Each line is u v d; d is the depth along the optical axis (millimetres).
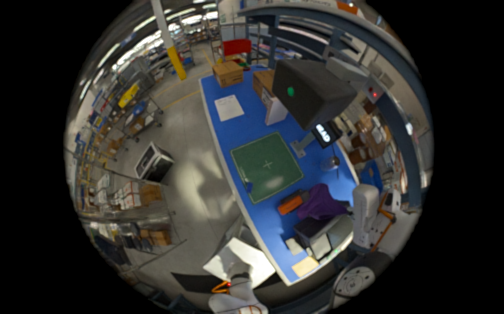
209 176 1307
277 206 414
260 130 576
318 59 566
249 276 238
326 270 499
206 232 980
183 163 1372
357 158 599
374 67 184
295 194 414
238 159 505
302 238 279
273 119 557
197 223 1026
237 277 222
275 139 550
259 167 489
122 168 1237
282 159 504
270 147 531
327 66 84
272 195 434
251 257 374
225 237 833
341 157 503
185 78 2416
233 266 316
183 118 1732
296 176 467
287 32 419
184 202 1137
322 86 65
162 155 1062
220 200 1180
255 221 386
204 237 943
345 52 2413
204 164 1374
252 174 475
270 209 409
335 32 235
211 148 1474
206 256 800
